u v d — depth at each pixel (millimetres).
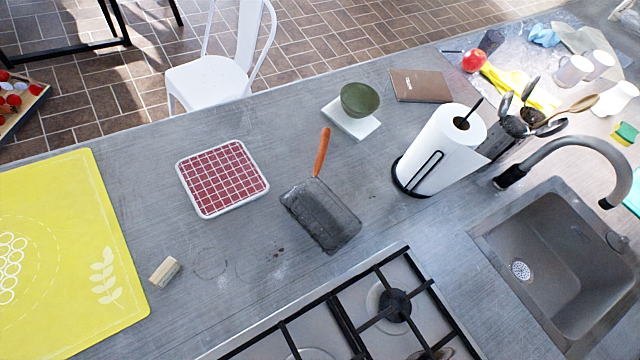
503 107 806
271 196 839
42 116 1865
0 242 675
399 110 1075
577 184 1045
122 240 718
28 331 609
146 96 2059
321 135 941
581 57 1251
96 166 793
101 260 690
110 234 720
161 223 756
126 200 769
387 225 855
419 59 1228
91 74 2071
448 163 772
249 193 822
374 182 915
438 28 3004
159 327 652
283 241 785
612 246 937
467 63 1198
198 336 656
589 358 771
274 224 802
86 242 703
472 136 728
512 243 1074
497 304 798
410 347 709
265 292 720
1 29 2126
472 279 820
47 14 2260
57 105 1918
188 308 678
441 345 708
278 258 762
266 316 696
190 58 2286
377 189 905
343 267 778
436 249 844
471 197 947
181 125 900
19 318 617
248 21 1529
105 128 1896
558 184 1029
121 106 1990
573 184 1042
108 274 679
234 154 871
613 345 797
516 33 1434
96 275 675
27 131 1804
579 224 991
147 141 857
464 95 1169
